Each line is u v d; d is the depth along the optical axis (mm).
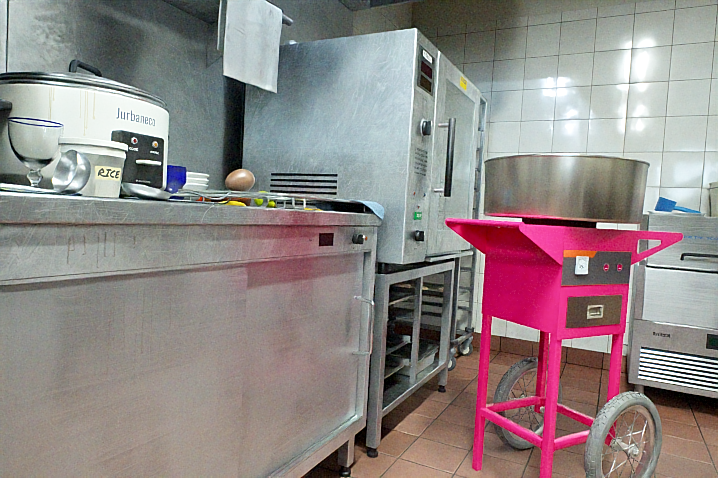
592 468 1490
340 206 1705
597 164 1398
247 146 2011
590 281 1504
